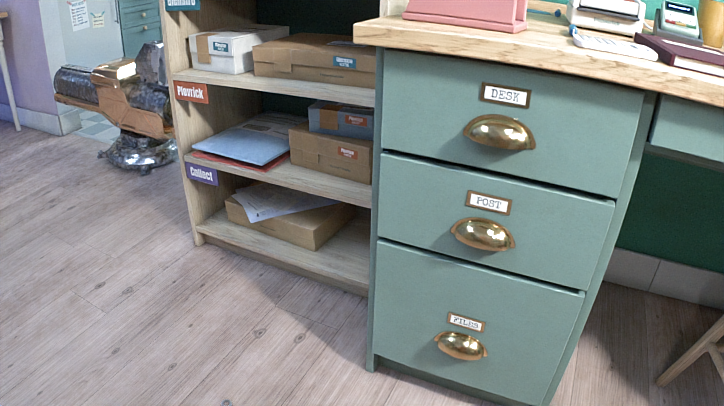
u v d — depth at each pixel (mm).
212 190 1416
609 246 633
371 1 1222
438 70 619
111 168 1918
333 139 1106
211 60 1132
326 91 974
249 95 1474
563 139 583
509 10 578
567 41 574
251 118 1452
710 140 489
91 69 1963
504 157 632
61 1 2604
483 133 607
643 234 1182
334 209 1339
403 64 637
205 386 942
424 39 586
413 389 957
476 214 691
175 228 1502
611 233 623
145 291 1210
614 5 688
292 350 1052
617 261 1238
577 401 908
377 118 714
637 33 647
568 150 586
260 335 1090
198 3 1011
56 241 1400
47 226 1480
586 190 598
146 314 1130
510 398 828
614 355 1021
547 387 776
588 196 611
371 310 907
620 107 530
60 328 1050
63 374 919
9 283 1184
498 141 598
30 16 2013
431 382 971
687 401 869
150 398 897
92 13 2866
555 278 677
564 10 1020
